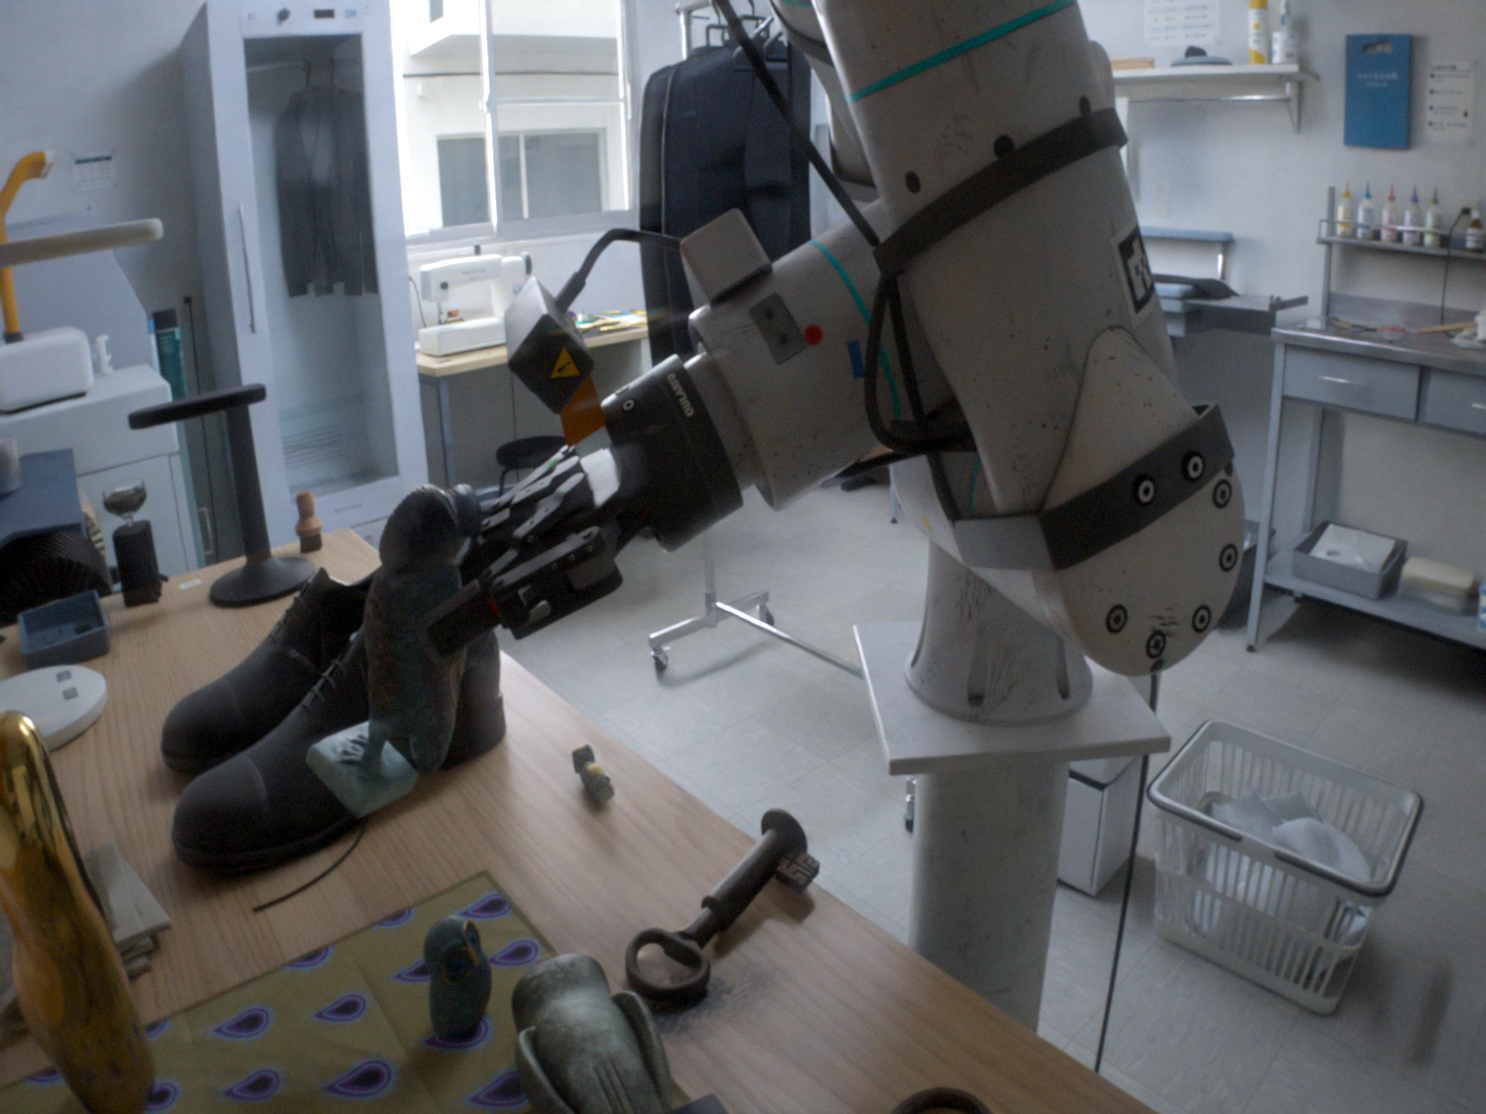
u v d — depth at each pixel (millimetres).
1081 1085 437
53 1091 426
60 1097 423
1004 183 328
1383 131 2526
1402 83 2441
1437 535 2666
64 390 1635
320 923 572
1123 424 350
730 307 453
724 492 460
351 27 2737
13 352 1550
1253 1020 1491
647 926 572
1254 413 3120
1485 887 1677
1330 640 2792
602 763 747
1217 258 3111
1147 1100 1378
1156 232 3188
